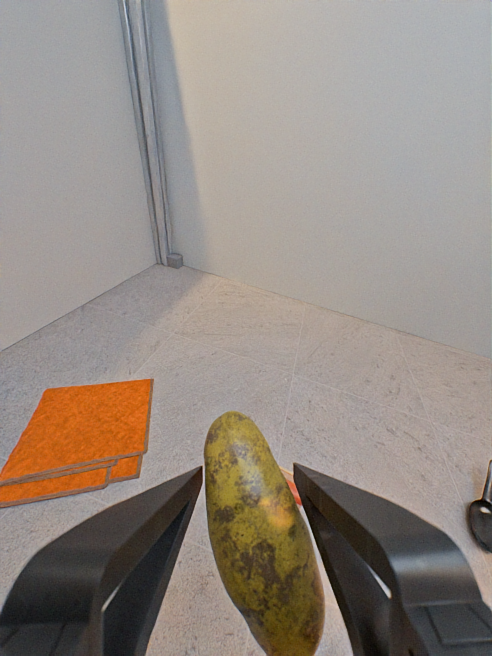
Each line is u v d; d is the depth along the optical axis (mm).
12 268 355
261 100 433
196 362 432
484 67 339
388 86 377
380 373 502
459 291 546
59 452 275
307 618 82
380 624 63
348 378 472
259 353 482
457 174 420
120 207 515
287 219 555
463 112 372
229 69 418
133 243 589
